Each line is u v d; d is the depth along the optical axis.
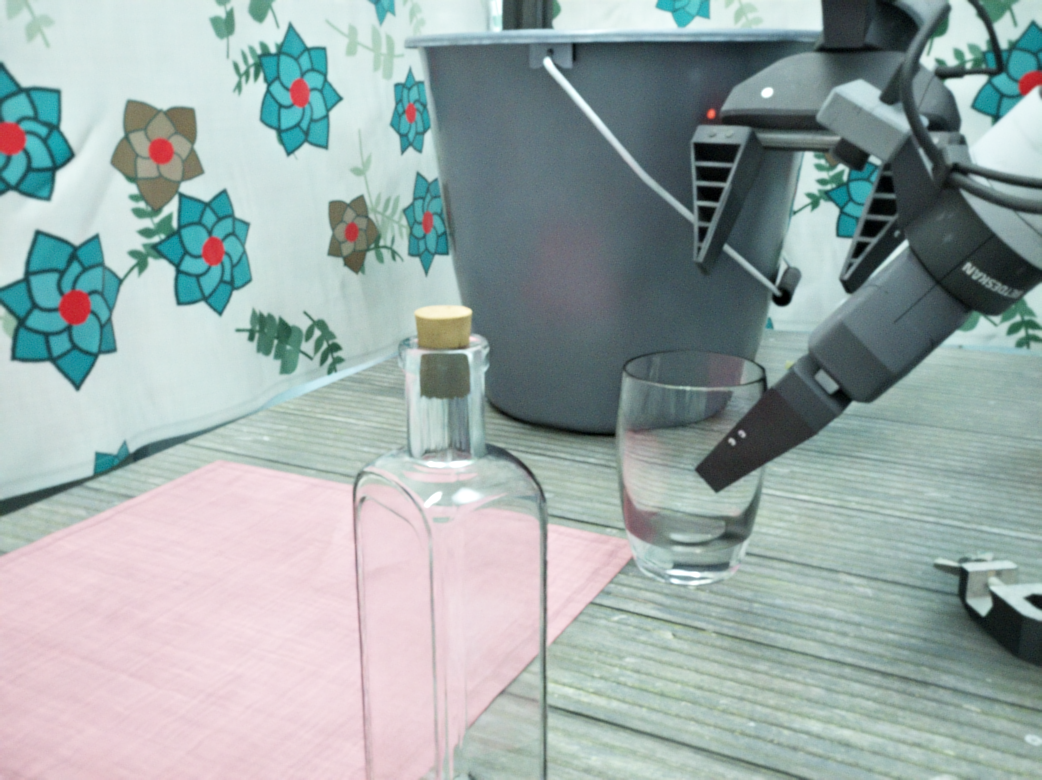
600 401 0.746
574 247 0.700
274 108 0.829
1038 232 0.406
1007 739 0.421
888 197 0.559
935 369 0.934
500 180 0.708
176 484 0.682
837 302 1.063
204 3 0.737
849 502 0.649
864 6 0.587
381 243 0.961
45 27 0.631
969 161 0.417
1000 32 0.937
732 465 0.488
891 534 0.604
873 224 0.563
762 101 0.622
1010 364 0.949
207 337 0.780
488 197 0.720
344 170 0.906
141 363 0.746
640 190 0.680
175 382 0.767
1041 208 0.369
